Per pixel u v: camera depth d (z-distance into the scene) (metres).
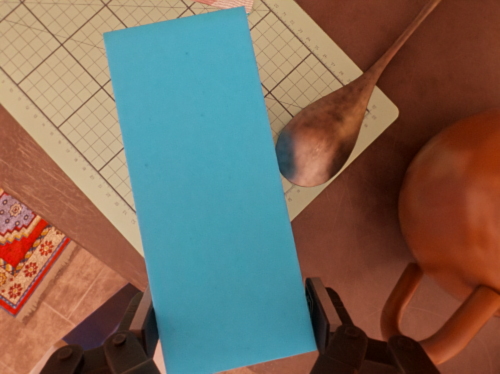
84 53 0.266
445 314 0.264
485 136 0.177
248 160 0.148
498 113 0.189
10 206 1.159
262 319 0.145
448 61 0.274
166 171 0.147
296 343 0.144
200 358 0.143
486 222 0.165
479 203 0.167
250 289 0.145
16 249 1.153
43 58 0.265
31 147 0.265
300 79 0.268
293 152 0.255
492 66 0.275
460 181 0.176
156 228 0.146
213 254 0.146
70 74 0.265
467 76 0.274
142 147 0.147
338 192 0.268
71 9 0.267
